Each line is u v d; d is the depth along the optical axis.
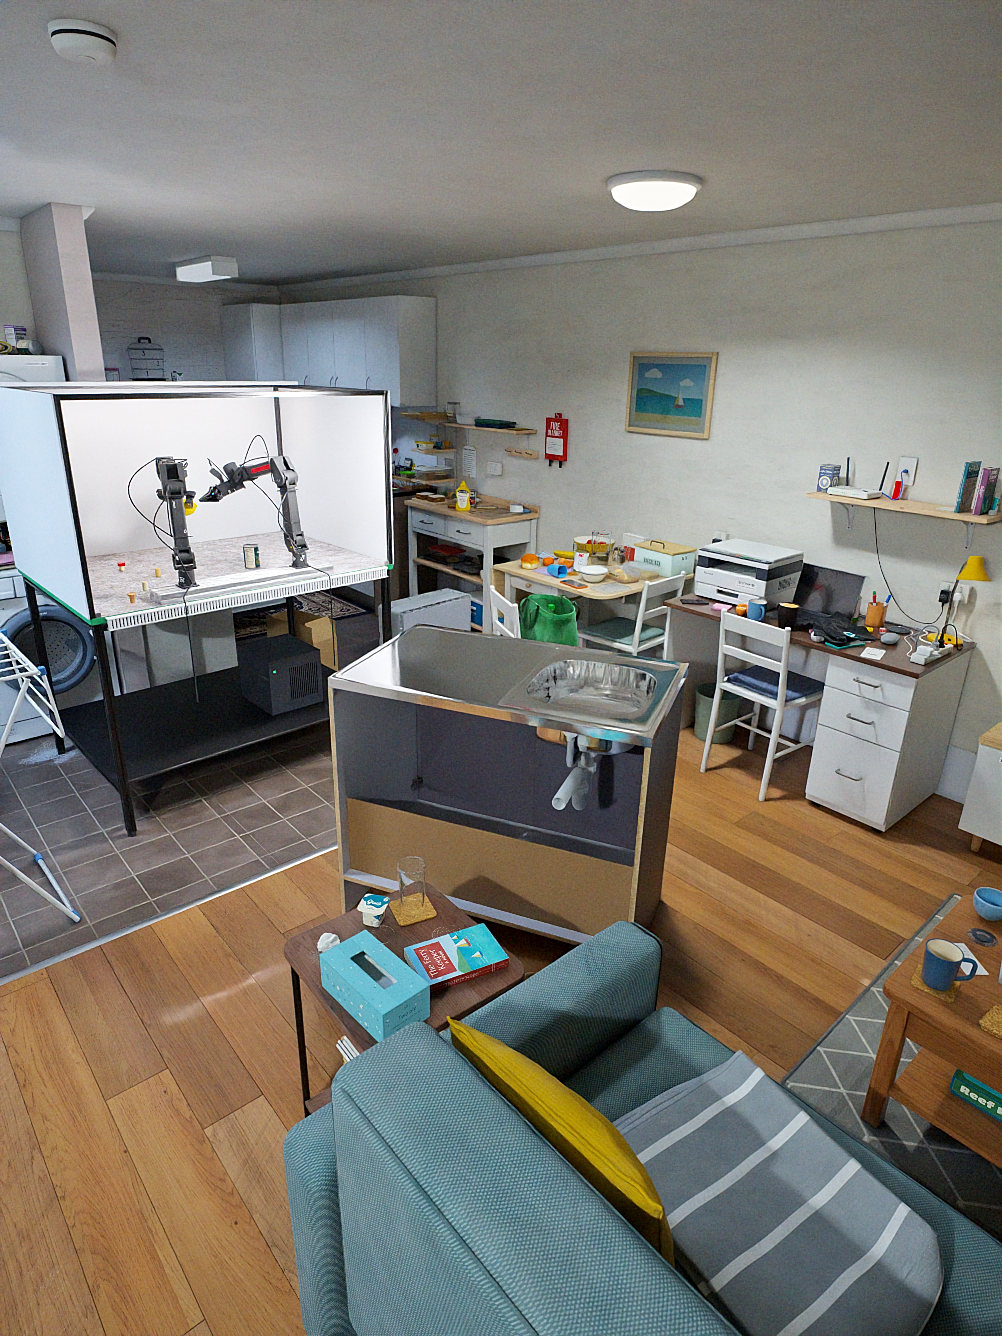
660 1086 1.584
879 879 2.974
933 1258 1.216
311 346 6.248
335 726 2.471
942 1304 1.216
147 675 4.139
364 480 3.654
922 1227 1.247
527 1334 0.843
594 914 2.376
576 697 2.648
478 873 2.493
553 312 4.696
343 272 5.808
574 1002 1.602
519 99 1.906
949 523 3.304
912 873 3.013
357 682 2.383
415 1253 1.021
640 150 2.335
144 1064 2.126
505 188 2.890
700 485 4.187
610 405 4.525
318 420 3.824
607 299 4.379
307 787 3.530
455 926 1.844
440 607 4.903
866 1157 1.450
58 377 3.606
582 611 5.057
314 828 3.221
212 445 3.899
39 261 3.612
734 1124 1.471
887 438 3.418
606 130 2.143
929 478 3.325
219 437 3.912
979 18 1.399
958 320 3.115
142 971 2.450
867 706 3.147
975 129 2.040
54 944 2.552
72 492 2.644
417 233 3.959
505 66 1.694
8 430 3.012
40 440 2.721
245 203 3.268
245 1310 1.577
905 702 3.028
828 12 1.395
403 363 5.444
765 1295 1.192
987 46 1.518
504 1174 0.991
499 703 2.269
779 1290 1.199
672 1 1.370
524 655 2.640
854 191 2.793
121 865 2.957
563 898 2.400
